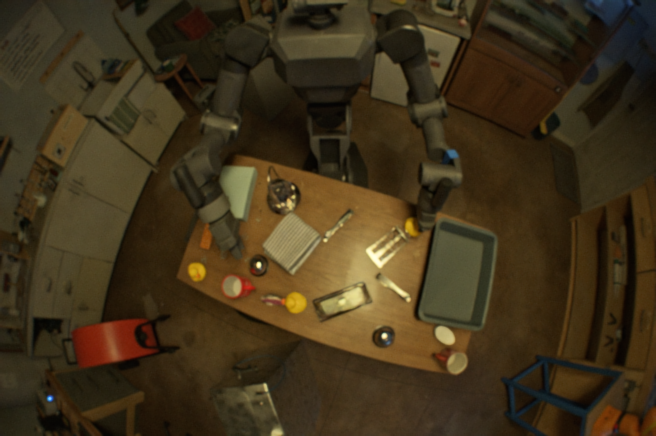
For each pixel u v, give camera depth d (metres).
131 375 1.342
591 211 1.341
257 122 1.941
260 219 0.920
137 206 1.760
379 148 1.837
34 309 0.677
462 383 1.340
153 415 1.248
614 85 0.911
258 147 1.867
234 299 0.838
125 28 1.155
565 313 1.412
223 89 0.574
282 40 0.462
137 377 1.342
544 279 1.511
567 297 1.449
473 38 1.208
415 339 0.786
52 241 0.865
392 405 1.326
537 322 1.419
